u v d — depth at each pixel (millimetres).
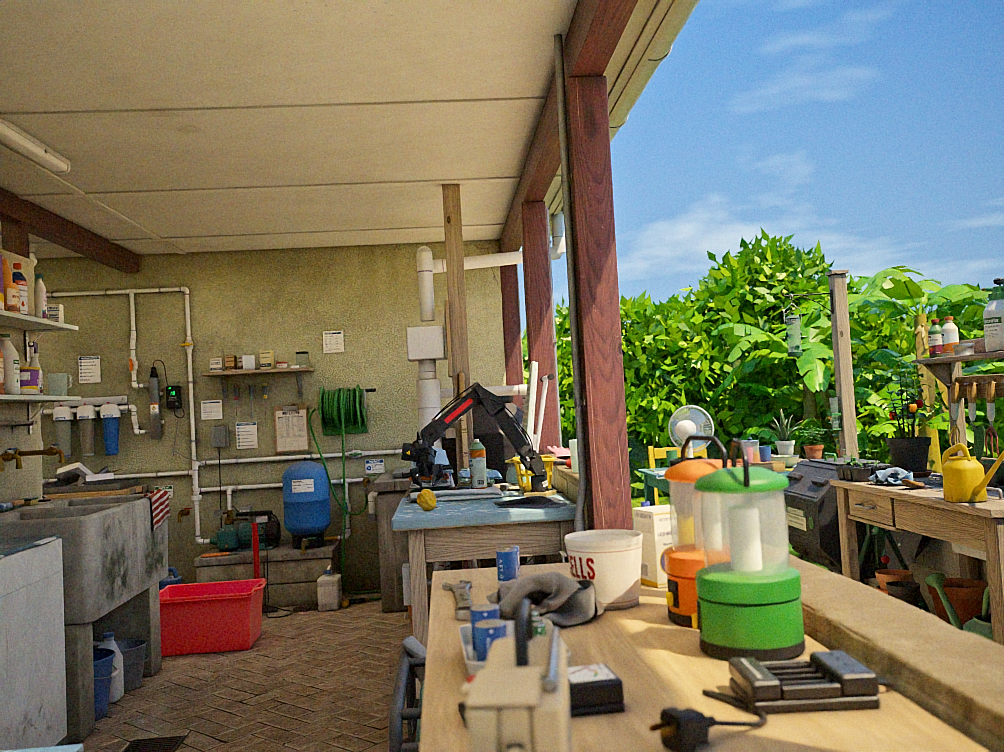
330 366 6427
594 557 1285
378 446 6426
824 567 4924
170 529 6328
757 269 11646
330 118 3653
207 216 5301
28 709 3209
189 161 4160
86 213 5081
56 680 3435
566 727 632
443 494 3367
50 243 5804
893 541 4117
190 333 6359
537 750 575
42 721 3310
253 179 4528
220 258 6417
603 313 2863
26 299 4334
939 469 9713
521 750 568
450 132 3922
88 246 5485
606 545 1280
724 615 1019
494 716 579
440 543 2979
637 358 11423
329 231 5899
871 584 4908
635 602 1305
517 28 2876
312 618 5589
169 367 6368
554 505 3033
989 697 790
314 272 6448
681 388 11285
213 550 6258
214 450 6365
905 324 12220
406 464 6430
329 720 3729
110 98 3314
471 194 5094
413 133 3908
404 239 6336
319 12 2689
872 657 967
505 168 4571
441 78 3274
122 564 4017
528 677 625
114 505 4152
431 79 3278
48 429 6312
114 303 6363
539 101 3549
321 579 5761
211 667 4641
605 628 1190
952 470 3003
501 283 6512
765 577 1013
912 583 3660
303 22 2752
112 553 3904
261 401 6393
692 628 1168
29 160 4021
